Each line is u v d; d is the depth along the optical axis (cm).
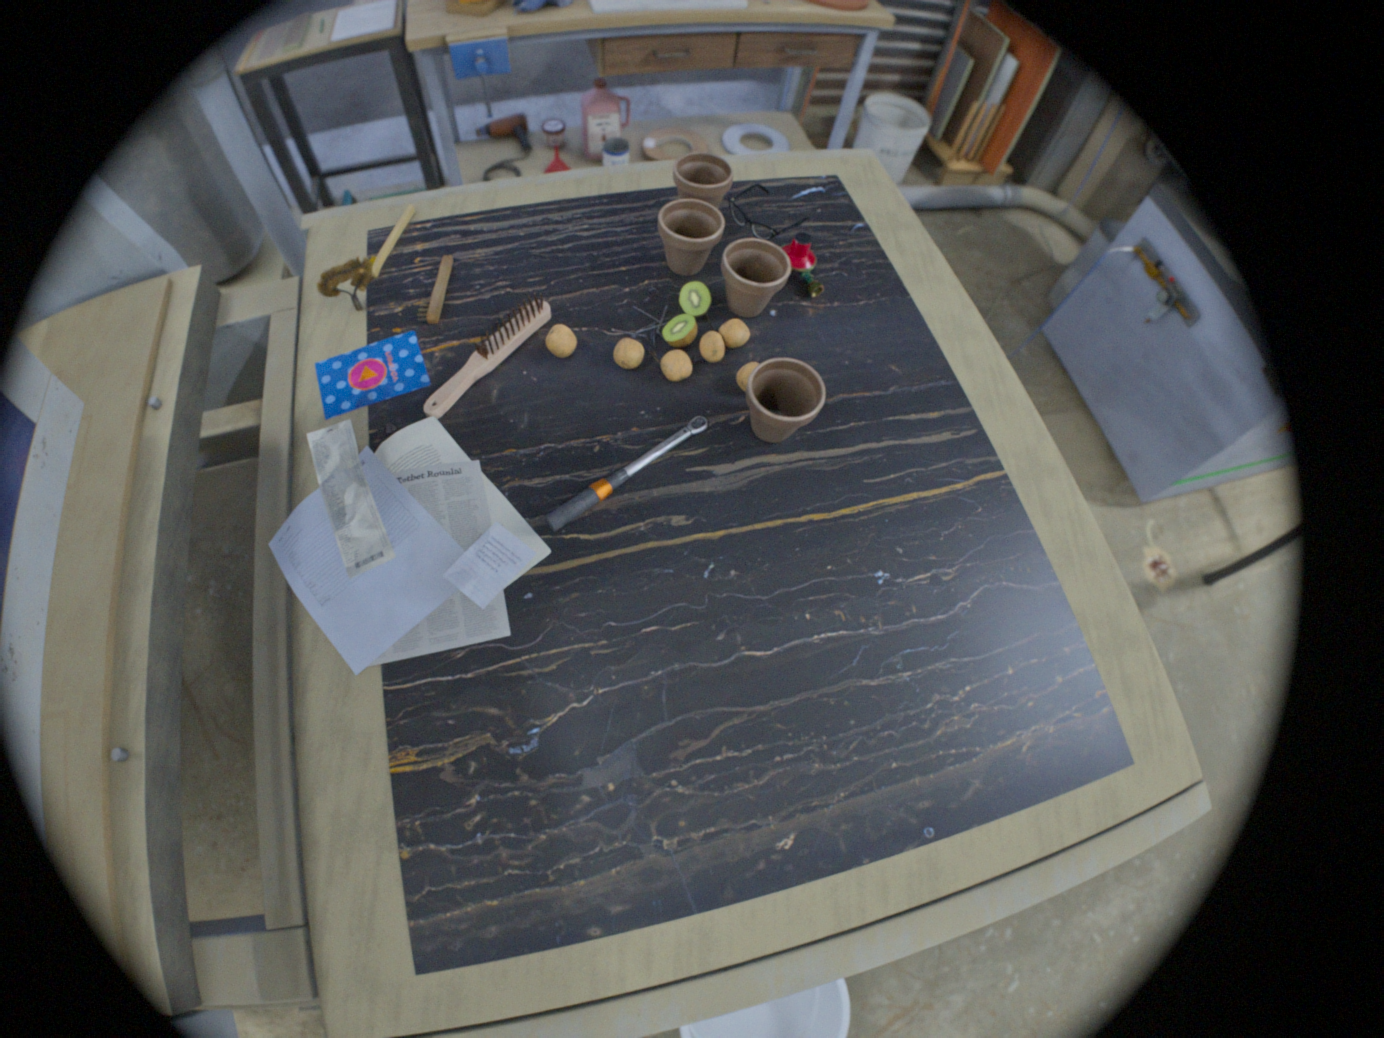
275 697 82.4
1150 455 180.3
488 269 103.0
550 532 83.4
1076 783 71.9
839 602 80.8
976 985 135.8
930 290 105.6
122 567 80.6
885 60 241.7
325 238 105.9
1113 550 186.4
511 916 64.6
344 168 225.4
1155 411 174.7
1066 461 199.6
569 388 93.2
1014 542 85.5
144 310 98.3
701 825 69.2
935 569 83.3
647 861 67.5
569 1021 61.9
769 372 86.0
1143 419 180.1
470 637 77.0
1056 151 236.9
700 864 67.5
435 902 64.7
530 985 61.9
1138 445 184.3
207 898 137.0
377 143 257.0
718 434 90.8
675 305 100.9
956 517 86.7
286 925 70.7
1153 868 146.5
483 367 91.4
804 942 64.5
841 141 212.5
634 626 78.5
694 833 68.9
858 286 104.7
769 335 99.0
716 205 105.5
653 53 171.1
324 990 60.7
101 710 70.6
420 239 105.8
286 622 86.9
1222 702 166.3
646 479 87.3
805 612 80.1
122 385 91.4
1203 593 181.5
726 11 158.3
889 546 84.4
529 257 104.4
